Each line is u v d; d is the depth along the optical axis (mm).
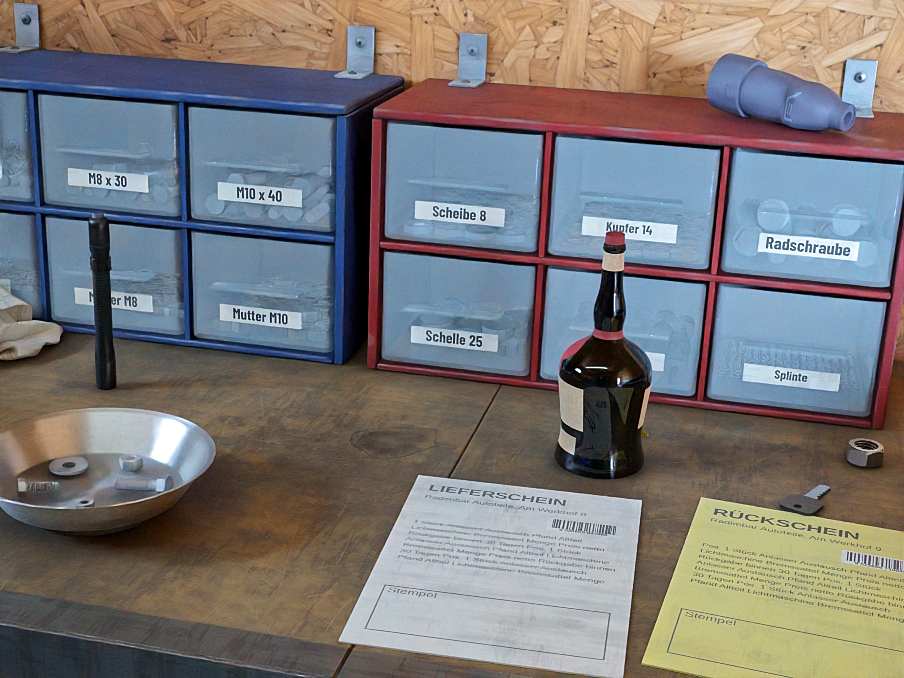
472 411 1014
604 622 734
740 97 1022
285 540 810
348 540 813
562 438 922
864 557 816
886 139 977
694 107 1079
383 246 1053
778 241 981
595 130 986
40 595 740
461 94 1095
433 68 1174
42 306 1143
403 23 1167
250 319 1100
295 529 824
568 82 1150
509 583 770
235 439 948
